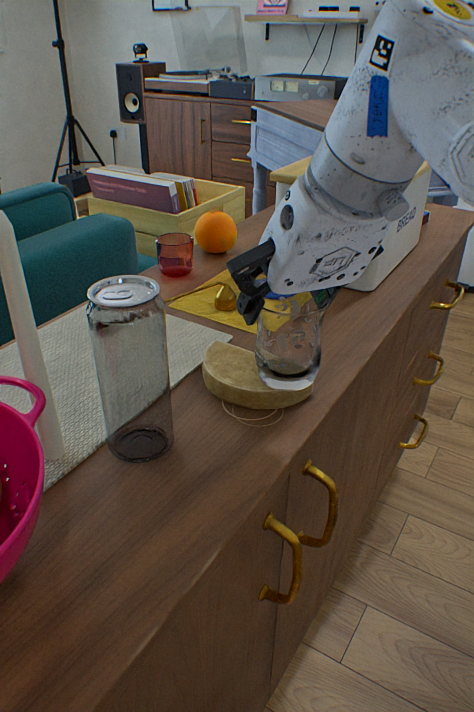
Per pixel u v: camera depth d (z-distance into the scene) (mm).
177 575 407
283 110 1987
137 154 3824
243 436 545
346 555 1074
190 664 484
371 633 1155
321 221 402
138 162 3853
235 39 3044
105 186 1547
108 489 482
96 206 1605
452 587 1251
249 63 3067
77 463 506
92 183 1570
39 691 332
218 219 921
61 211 1276
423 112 304
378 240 456
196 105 2850
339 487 811
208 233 921
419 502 1479
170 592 395
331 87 2442
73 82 3825
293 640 871
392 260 878
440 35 287
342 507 881
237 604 550
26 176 3733
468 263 2549
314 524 742
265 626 680
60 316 760
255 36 2974
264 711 1018
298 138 1836
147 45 3370
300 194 406
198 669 507
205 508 464
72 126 3461
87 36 3585
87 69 3714
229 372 596
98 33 3526
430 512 1448
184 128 2958
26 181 3745
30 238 1144
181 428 555
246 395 572
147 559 419
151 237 1541
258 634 662
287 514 609
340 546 980
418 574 1282
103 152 3990
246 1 2908
